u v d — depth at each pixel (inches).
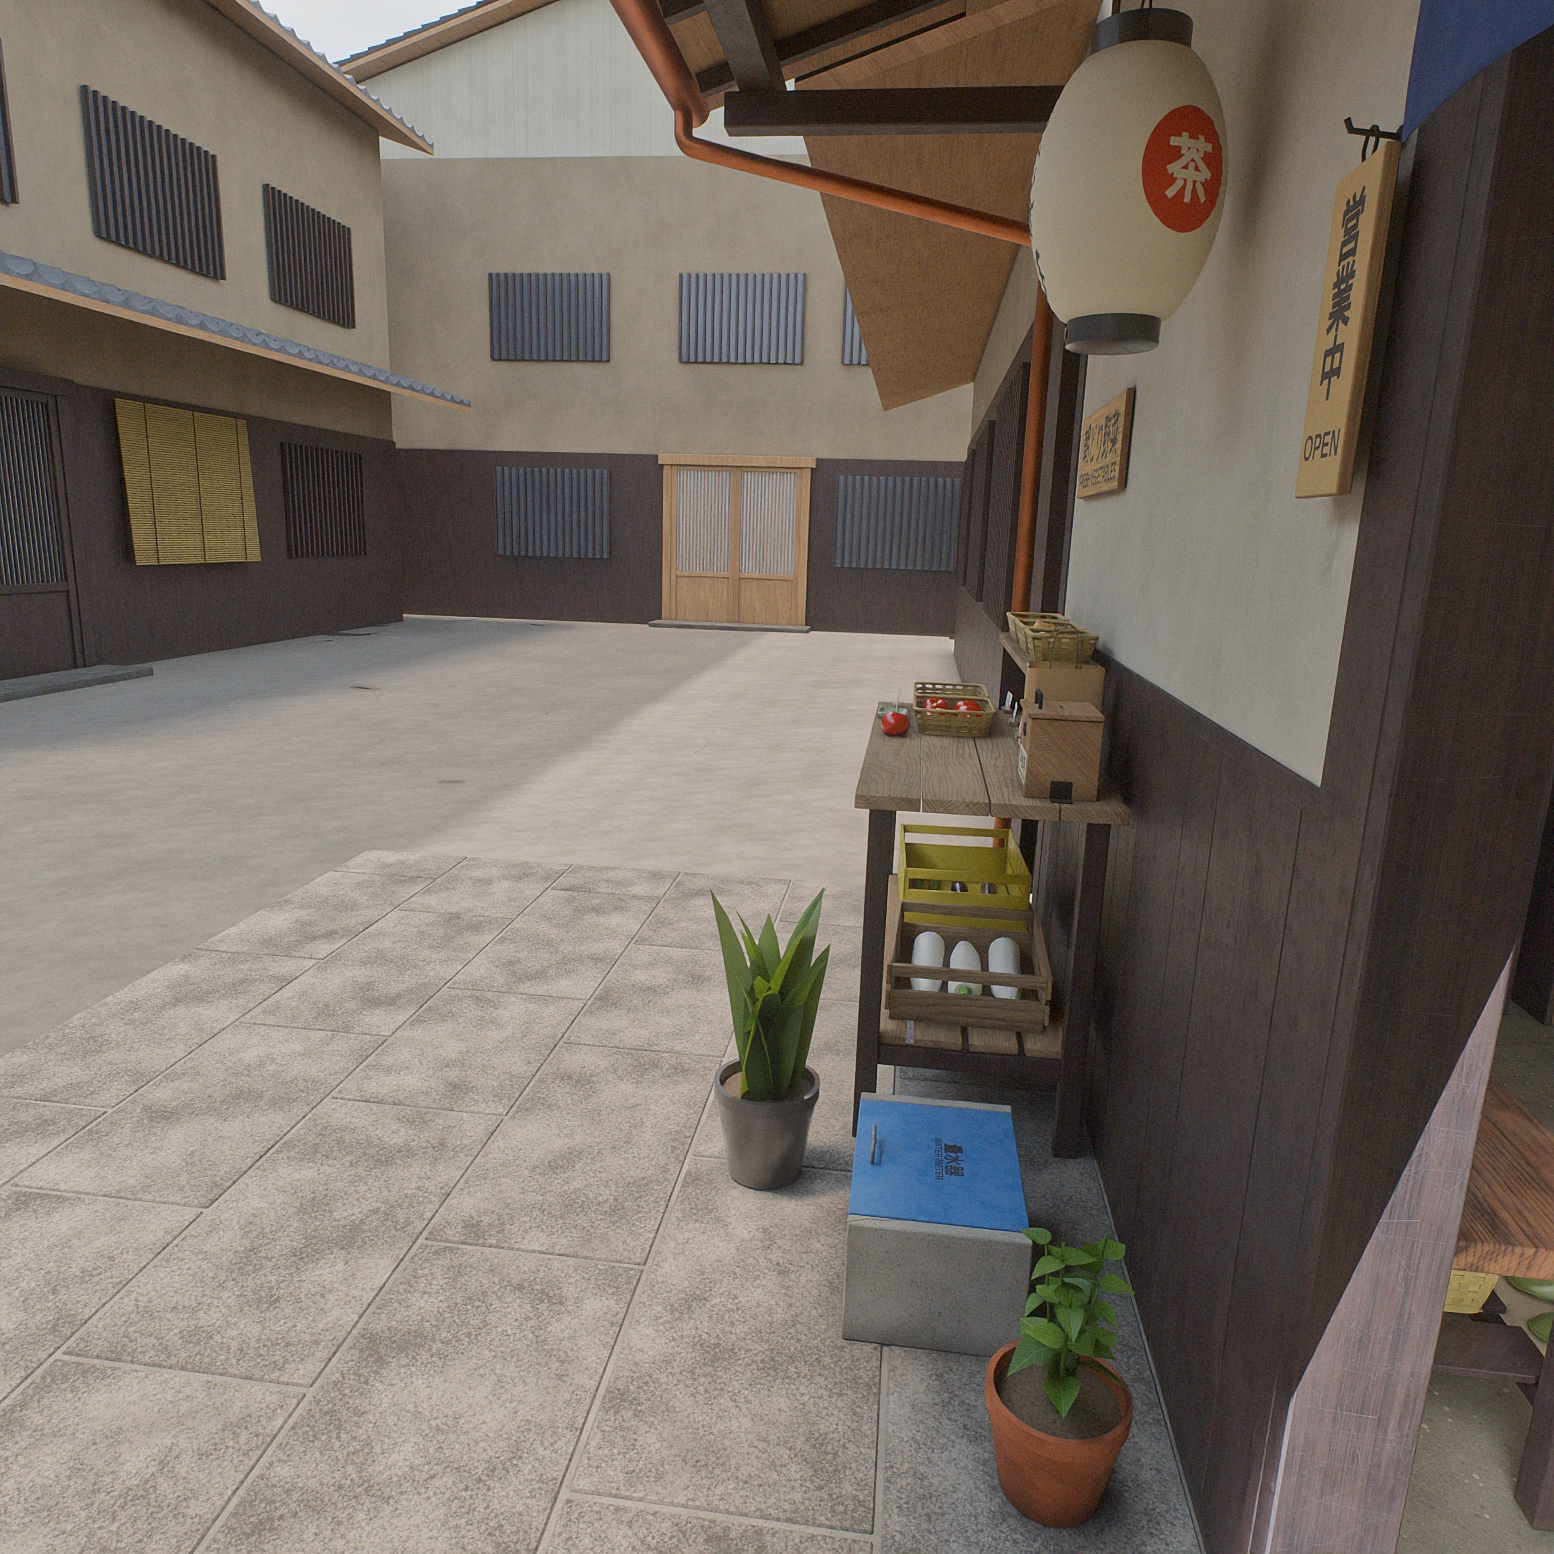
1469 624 35.90
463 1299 67.97
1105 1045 84.37
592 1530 52.61
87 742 230.17
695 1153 84.71
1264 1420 45.56
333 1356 63.15
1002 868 123.72
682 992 114.07
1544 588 35.36
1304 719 46.49
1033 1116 91.76
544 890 144.72
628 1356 63.72
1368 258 38.87
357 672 348.50
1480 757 36.76
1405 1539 53.48
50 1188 77.81
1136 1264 69.98
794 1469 56.39
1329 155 47.63
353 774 208.95
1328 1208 40.99
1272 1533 44.37
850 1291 64.75
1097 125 55.29
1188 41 56.51
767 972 80.20
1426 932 38.27
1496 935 37.97
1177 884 65.49
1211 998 57.13
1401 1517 43.43
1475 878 37.64
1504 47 26.71
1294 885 46.08
